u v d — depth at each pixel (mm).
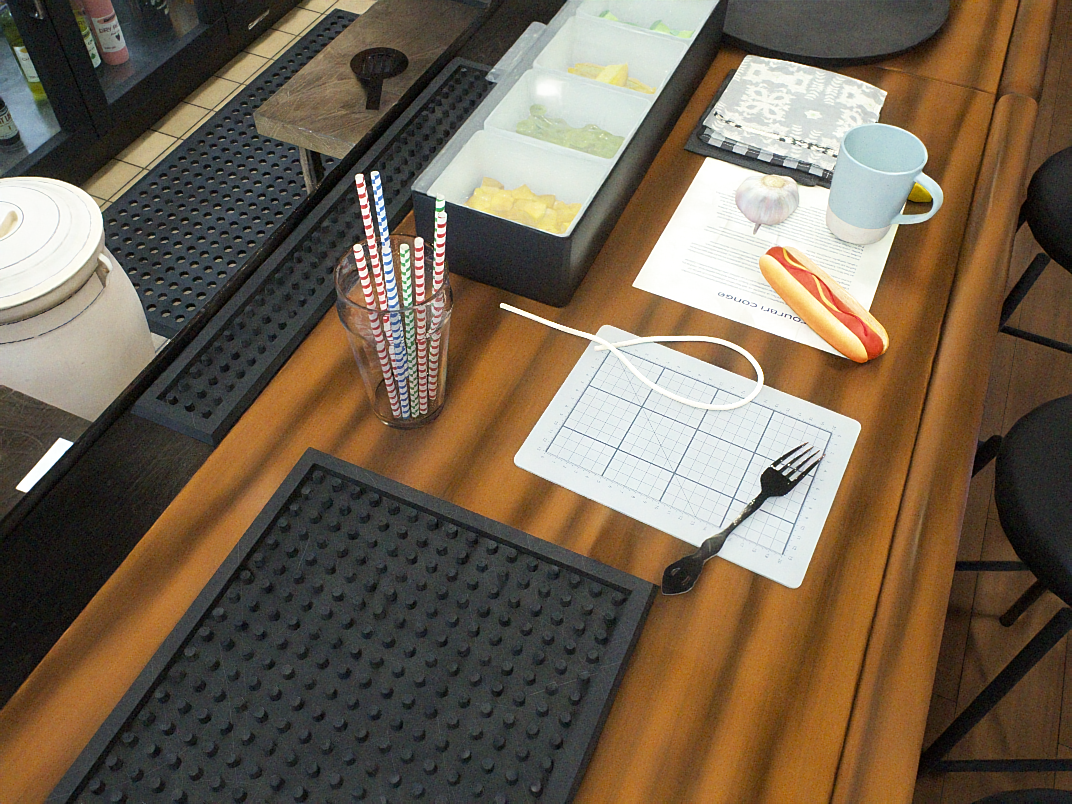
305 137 1491
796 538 714
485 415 785
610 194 875
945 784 1650
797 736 622
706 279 893
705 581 692
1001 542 1962
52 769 598
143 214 2533
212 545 702
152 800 586
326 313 871
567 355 829
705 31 1025
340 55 1611
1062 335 2340
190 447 772
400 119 1047
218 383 814
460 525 712
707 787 600
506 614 662
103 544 714
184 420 777
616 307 867
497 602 676
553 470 748
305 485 735
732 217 950
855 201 883
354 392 797
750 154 1003
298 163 2704
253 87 2915
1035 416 1209
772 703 635
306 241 930
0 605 681
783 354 835
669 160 1007
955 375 806
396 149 1020
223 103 2880
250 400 801
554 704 630
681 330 851
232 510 721
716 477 748
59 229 1720
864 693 635
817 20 1188
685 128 1044
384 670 642
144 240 2468
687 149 1016
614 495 735
